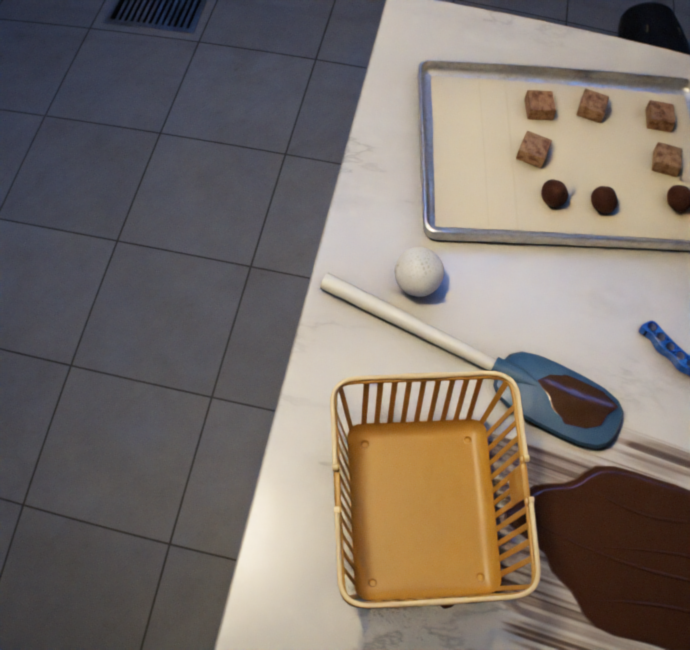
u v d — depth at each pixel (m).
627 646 0.622
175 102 1.979
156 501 1.574
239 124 1.951
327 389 0.712
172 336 1.719
